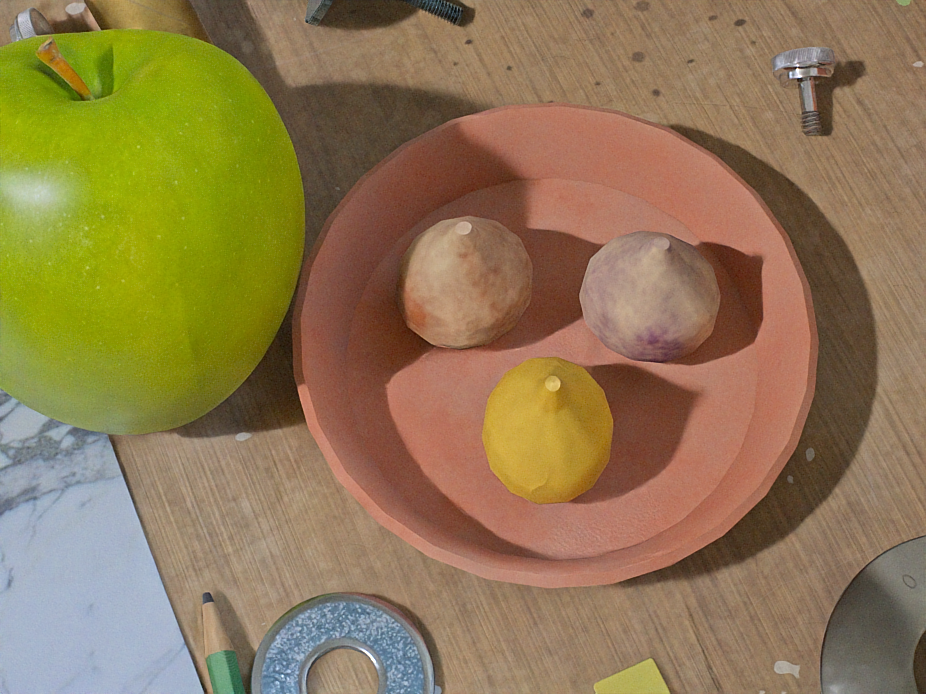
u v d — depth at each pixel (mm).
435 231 421
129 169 360
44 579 423
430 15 490
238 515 431
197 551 427
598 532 423
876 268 457
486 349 443
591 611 421
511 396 404
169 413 400
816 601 421
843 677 410
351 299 445
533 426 397
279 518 431
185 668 414
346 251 439
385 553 427
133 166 360
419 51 485
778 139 473
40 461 435
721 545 427
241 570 425
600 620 420
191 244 367
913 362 446
